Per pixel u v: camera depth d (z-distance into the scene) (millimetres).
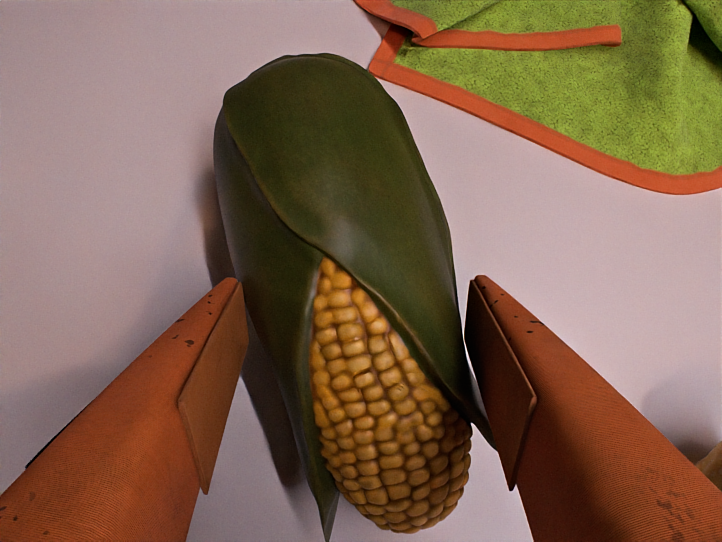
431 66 187
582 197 176
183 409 81
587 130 179
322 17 196
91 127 189
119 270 175
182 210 179
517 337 98
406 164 129
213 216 178
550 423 76
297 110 120
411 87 185
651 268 169
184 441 82
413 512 113
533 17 187
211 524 155
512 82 184
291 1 198
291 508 156
